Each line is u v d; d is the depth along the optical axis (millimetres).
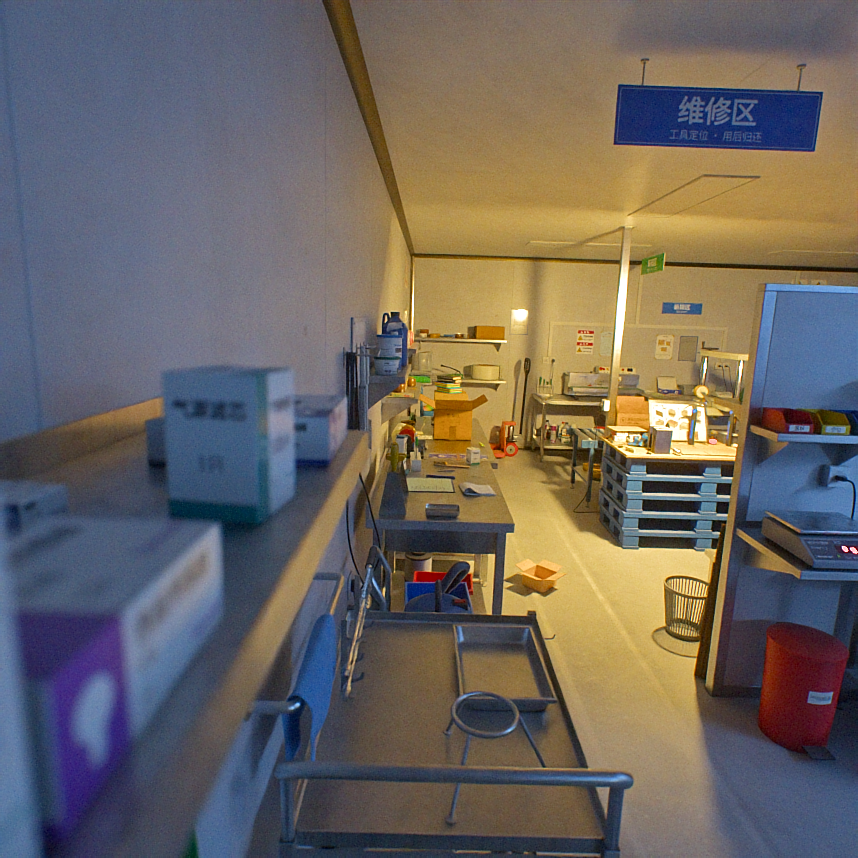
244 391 315
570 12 1485
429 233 5392
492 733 1068
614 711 2479
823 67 1747
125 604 157
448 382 4678
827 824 1945
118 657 151
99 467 440
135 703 161
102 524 214
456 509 2386
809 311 2287
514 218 4465
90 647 138
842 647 2250
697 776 2135
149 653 168
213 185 740
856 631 2469
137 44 543
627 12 1476
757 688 2588
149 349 585
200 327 712
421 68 1846
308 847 1541
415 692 1390
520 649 1580
